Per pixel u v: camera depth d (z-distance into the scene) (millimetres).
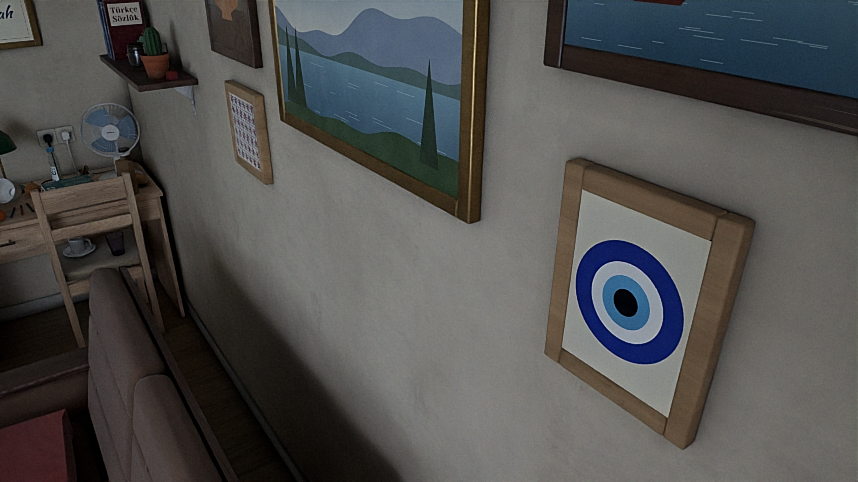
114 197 2652
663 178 620
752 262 563
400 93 950
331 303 1490
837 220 491
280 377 2078
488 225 886
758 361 583
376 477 1554
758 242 553
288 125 1421
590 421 812
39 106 2907
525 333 880
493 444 1034
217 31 1613
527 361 894
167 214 3093
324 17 1092
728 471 645
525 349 890
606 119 660
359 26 999
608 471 808
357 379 1481
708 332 595
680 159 598
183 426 1237
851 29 429
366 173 1159
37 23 2775
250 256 1988
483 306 951
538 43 713
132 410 1423
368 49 995
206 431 1252
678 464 702
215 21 1605
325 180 1326
